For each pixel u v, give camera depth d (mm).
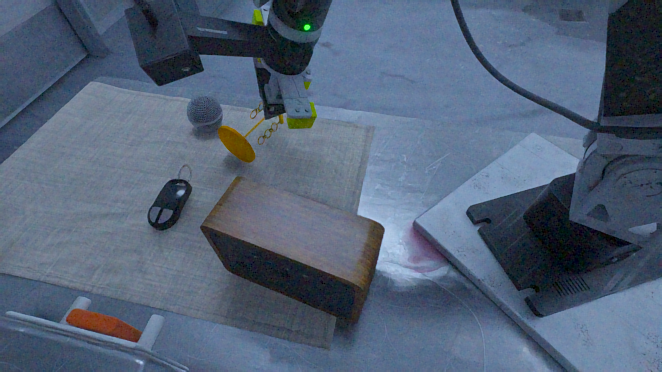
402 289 351
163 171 454
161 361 202
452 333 324
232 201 293
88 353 182
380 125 503
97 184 443
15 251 386
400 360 311
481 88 1913
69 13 1981
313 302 330
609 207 275
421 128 497
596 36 2207
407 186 432
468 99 1857
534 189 396
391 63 2083
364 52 2164
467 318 332
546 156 439
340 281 258
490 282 339
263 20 406
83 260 378
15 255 382
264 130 499
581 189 315
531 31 2267
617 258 318
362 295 259
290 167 454
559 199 319
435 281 355
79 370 178
